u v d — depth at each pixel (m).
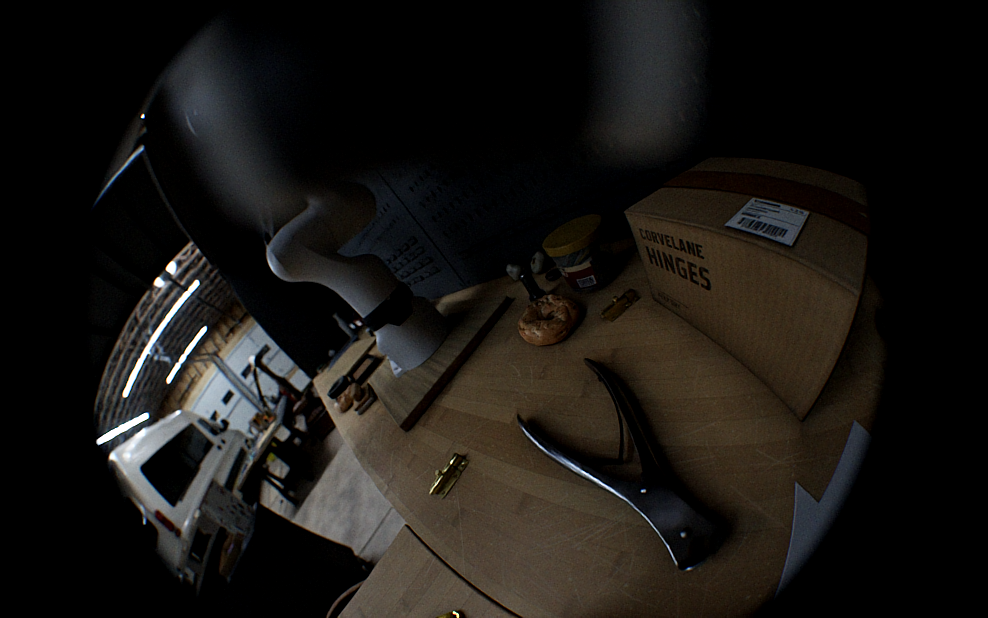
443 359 0.422
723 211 0.105
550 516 0.146
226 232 0.770
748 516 0.051
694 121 0.189
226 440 3.000
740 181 0.106
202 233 0.576
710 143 0.196
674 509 0.086
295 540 0.653
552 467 0.181
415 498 0.229
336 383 0.736
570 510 0.141
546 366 0.286
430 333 0.470
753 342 0.105
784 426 0.067
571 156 0.337
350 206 0.378
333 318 1.551
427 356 0.461
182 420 1.909
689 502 0.091
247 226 0.930
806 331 0.051
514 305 0.459
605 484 0.130
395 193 0.579
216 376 4.586
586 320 0.303
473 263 0.637
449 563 0.144
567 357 0.276
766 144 0.127
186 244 0.827
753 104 0.100
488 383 0.327
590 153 0.317
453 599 0.109
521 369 0.310
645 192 0.314
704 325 0.165
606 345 0.251
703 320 0.164
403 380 0.455
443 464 0.253
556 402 0.236
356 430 0.447
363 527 1.244
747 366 0.118
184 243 0.811
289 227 0.320
